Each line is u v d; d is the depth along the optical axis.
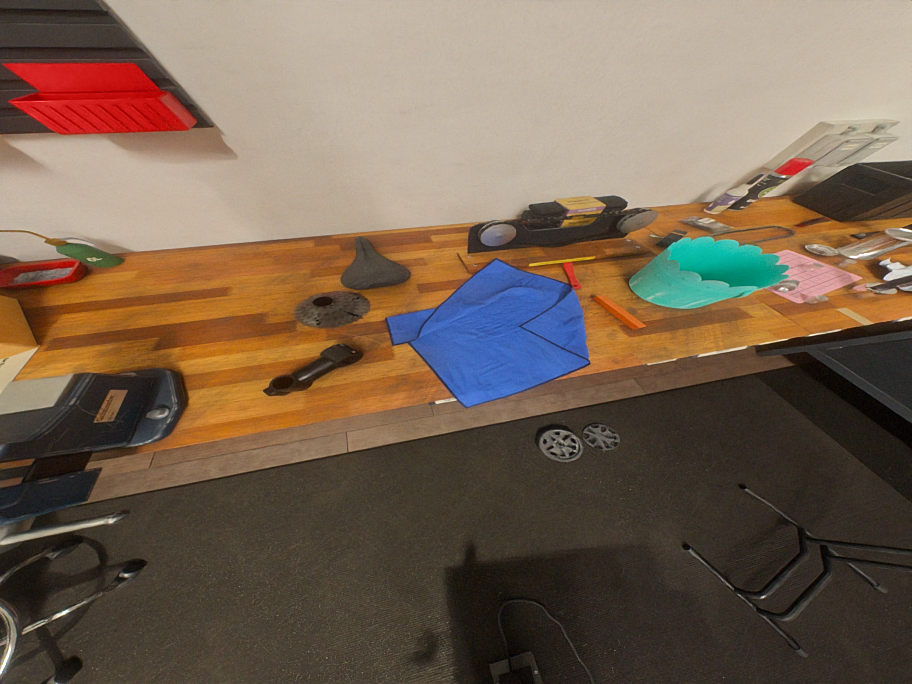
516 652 0.672
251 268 0.545
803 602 0.683
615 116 0.478
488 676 0.647
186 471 0.928
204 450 0.974
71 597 0.724
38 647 0.667
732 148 0.605
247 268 0.545
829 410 1.108
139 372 0.371
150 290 0.498
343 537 0.815
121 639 0.677
